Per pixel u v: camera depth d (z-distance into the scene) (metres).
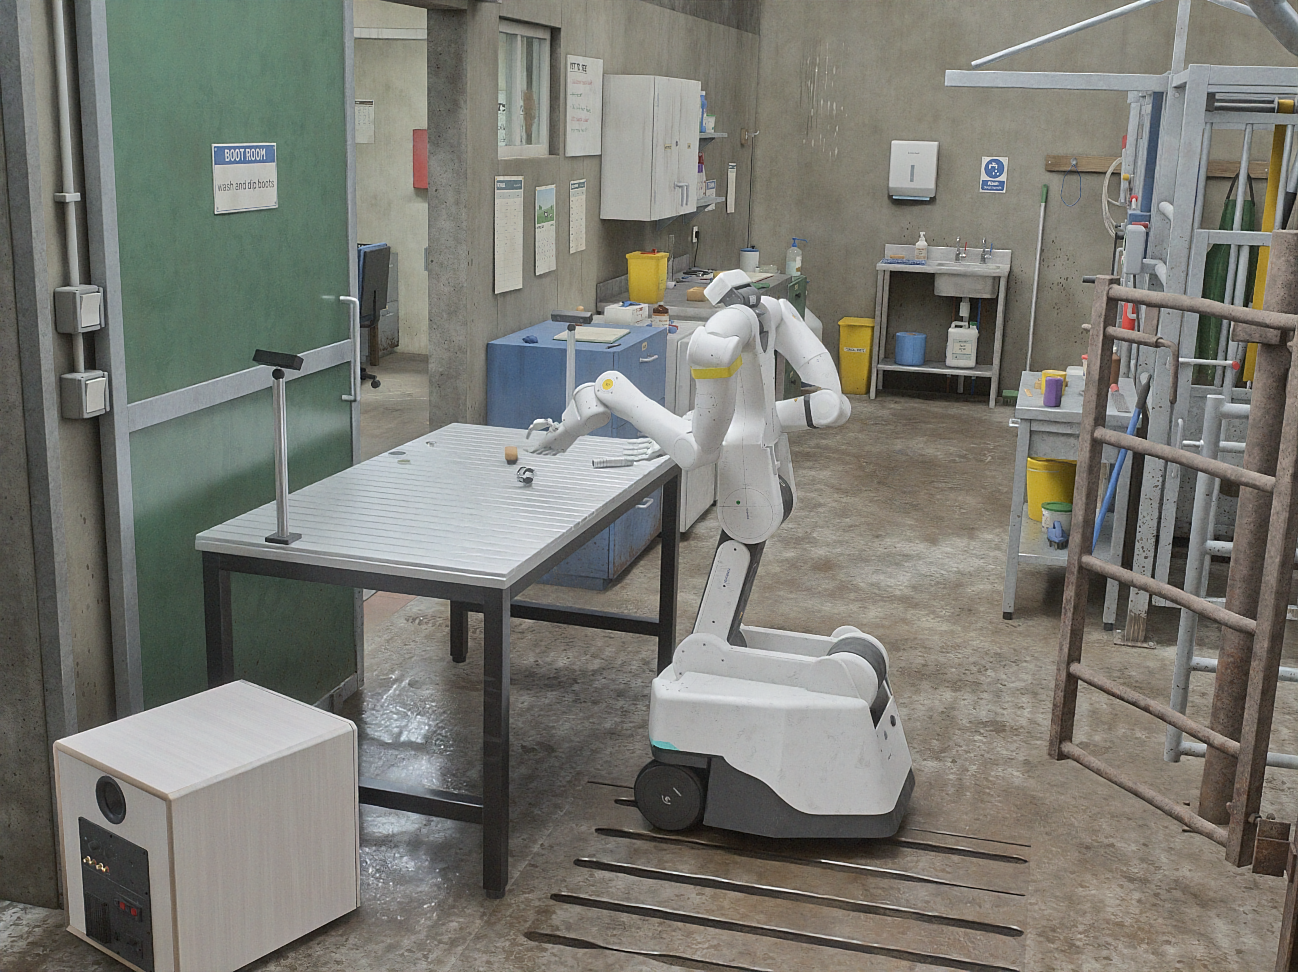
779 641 3.871
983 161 9.554
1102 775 3.516
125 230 3.224
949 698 4.671
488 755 3.321
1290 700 4.739
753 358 3.577
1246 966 3.221
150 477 3.400
